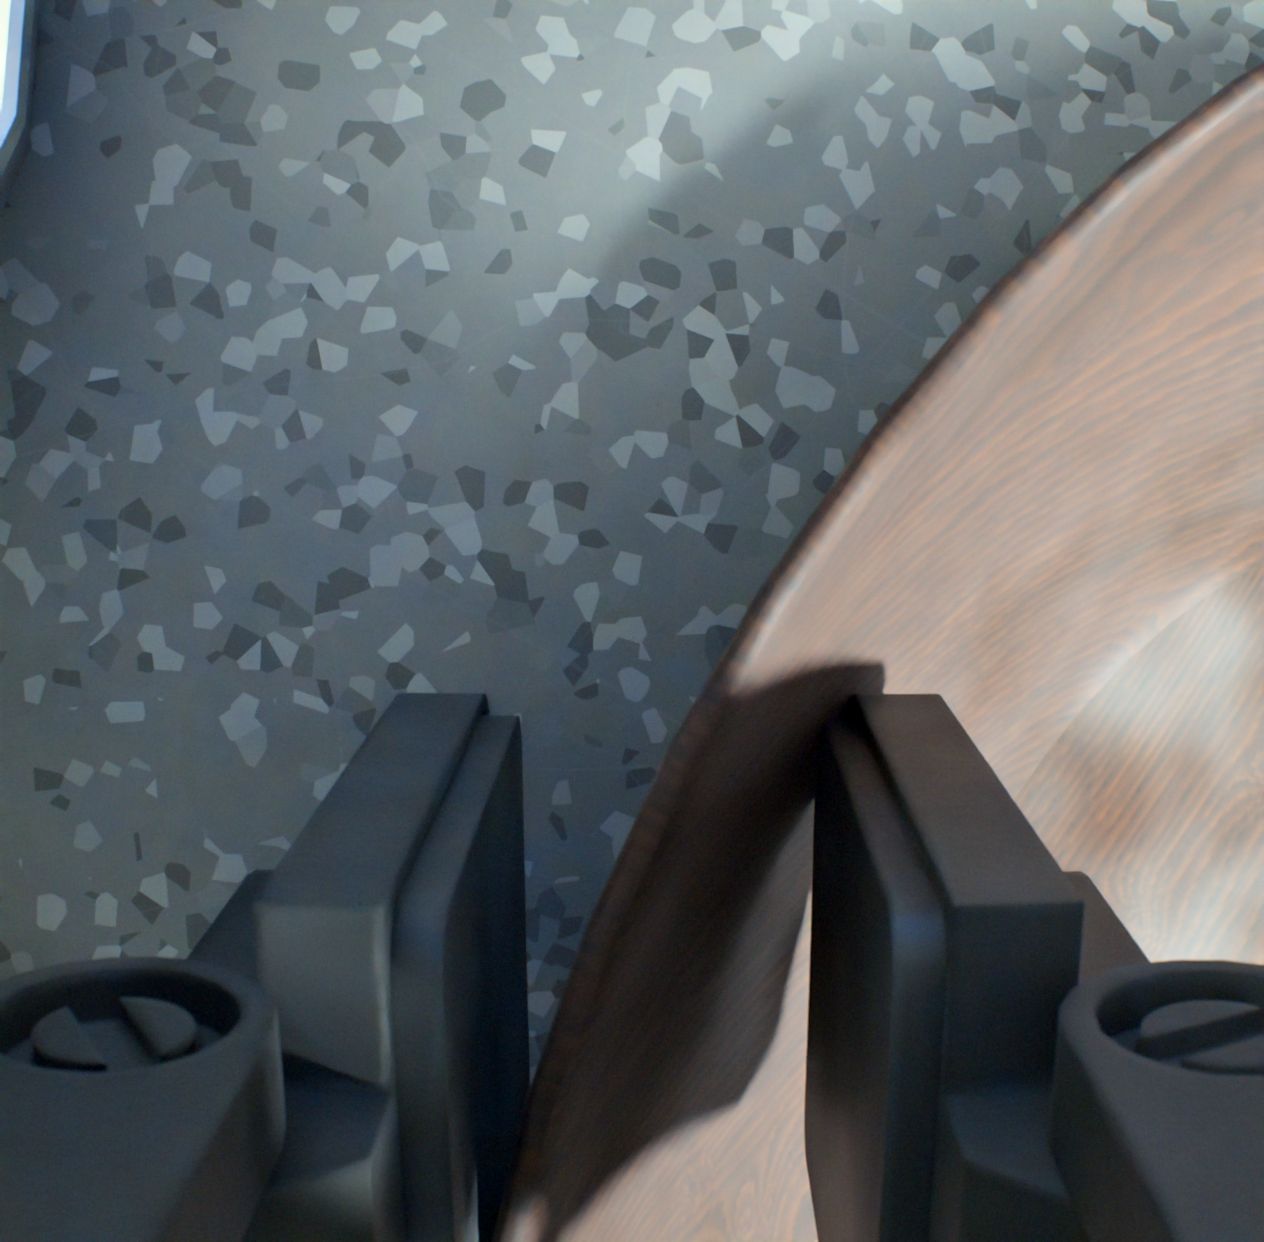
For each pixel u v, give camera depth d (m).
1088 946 0.079
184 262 0.116
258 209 0.117
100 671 0.118
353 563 0.121
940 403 0.075
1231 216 0.090
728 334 0.124
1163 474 0.115
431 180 0.119
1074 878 0.089
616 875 0.074
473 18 0.118
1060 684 0.127
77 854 0.119
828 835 0.092
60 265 0.115
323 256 0.118
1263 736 0.134
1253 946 0.136
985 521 0.100
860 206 0.125
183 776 0.120
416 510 0.121
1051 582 0.115
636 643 0.125
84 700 0.118
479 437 0.122
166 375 0.117
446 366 0.121
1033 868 0.066
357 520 0.120
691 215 0.123
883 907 0.068
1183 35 0.129
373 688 0.122
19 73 0.093
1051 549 0.111
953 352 0.074
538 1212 0.076
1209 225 0.089
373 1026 0.064
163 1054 0.056
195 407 0.117
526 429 0.122
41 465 0.116
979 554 0.103
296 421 0.119
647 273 0.123
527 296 0.121
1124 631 0.129
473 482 0.122
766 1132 0.113
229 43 0.115
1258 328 0.107
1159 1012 0.059
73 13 0.113
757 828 0.094
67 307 0.115
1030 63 0.127
